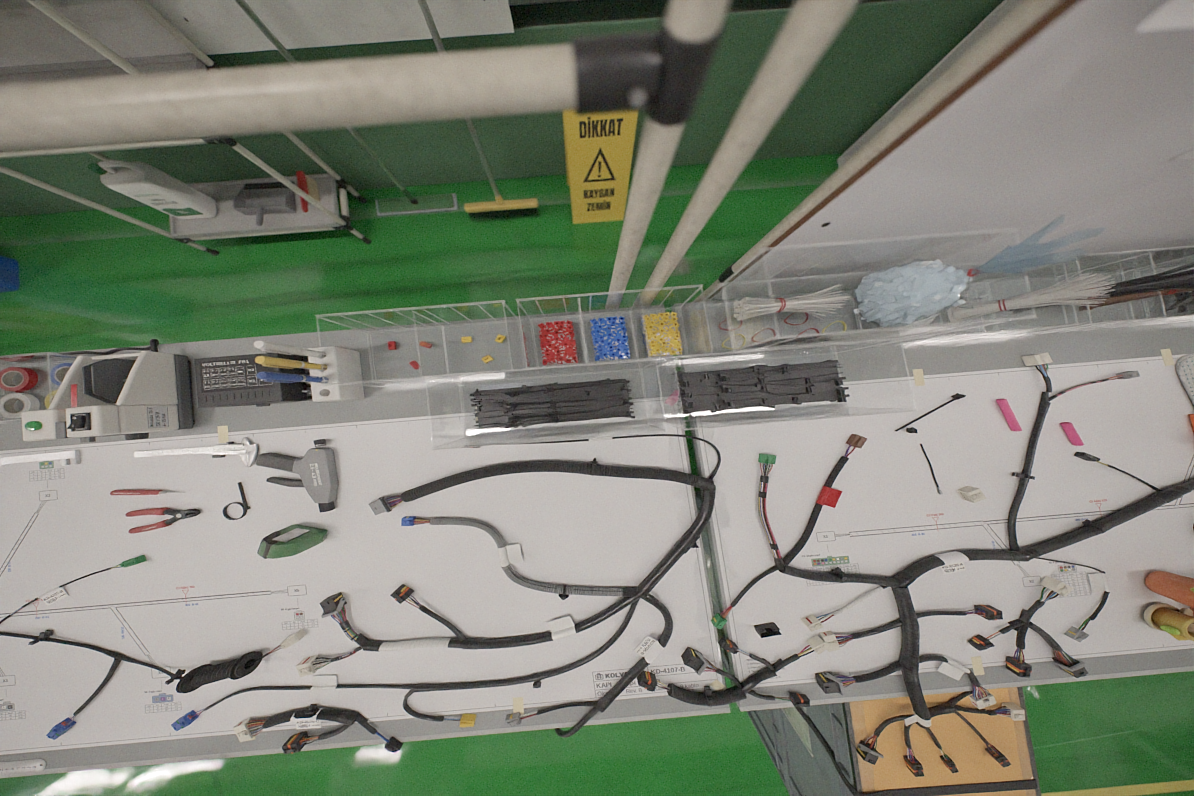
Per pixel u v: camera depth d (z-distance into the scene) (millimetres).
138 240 1482
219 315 1465
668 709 504
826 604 513
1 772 494
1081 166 268
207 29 821
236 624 508
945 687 508
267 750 498
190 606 509
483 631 509
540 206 1499
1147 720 1383
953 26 994
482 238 1489
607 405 506
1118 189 310
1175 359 537
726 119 1270
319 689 497
